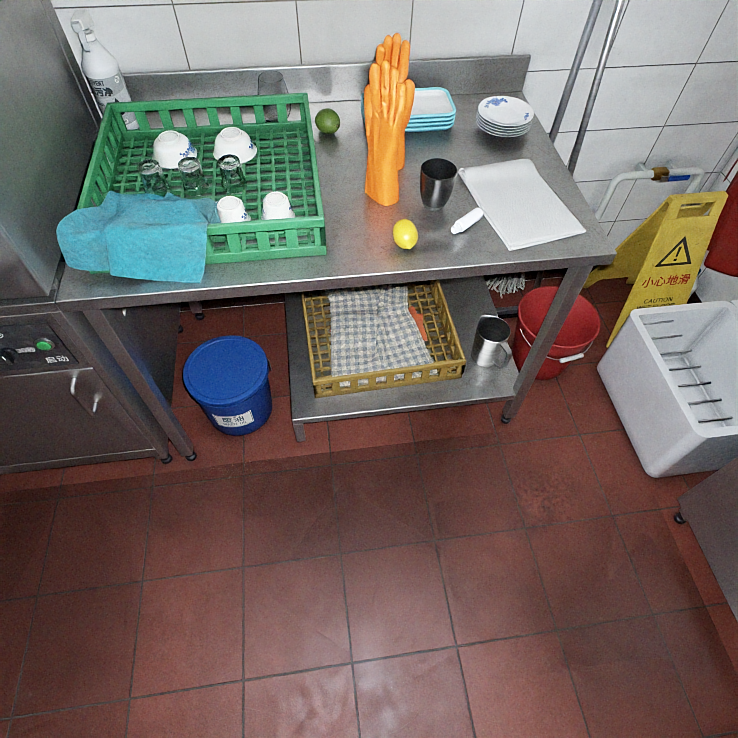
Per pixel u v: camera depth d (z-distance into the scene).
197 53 1.339
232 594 1.514
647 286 1.882
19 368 1.174
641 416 1.744
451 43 1.408
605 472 1.760
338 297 1.866
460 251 1.136
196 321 2.097
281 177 1.262
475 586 1.542
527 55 1.454
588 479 1.744
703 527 1.502
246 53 1.356
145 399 1.402
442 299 1.794
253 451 1.775
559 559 1.592
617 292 2.241
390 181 1.170
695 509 1.527
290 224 1.038
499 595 1.529
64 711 1.344
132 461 1.744
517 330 1.878
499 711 1.365
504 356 1.782
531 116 1.368
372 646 1.445
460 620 1.488
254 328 2.083
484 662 1.429
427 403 1.668
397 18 1.338
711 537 1.474
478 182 1.265
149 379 1.364
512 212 1.206
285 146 1.324
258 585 1.530
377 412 1.656
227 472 1.729
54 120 1.116
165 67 1.356
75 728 1.324
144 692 1.371
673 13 1.425
